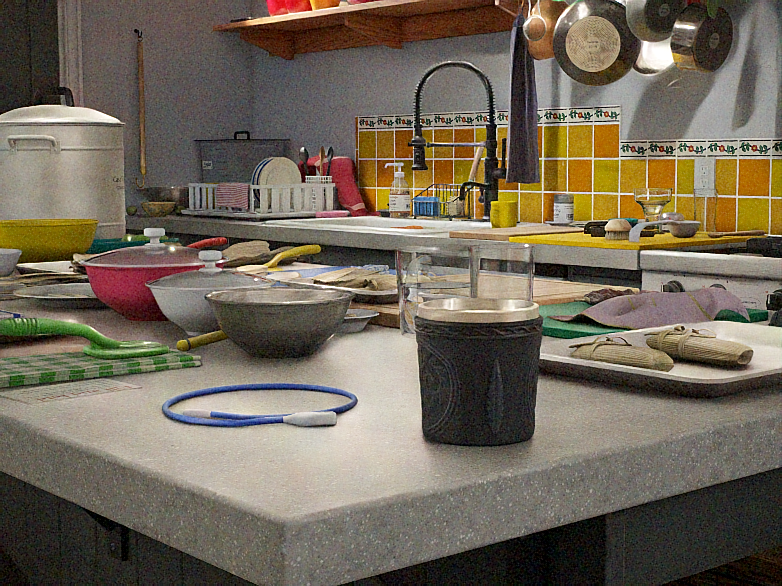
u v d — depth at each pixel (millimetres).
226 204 4882
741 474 1070
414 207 4600
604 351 1249
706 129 3872
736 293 3009
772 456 1096
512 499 900
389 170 5001
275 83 5562
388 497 831
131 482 926
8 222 2643
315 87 5345
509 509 899
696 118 3897
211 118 5582
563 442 984
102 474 960
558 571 1068
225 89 5615
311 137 5391
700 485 1036
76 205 2916
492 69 4547
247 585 1436
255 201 5186
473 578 1149
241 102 5671
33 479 1055
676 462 1013
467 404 965
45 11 5071
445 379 969
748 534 1143
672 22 3594
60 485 1017
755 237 3527
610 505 967
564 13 3786
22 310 1853
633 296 1611
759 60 3715
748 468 1075
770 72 3690
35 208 2896
